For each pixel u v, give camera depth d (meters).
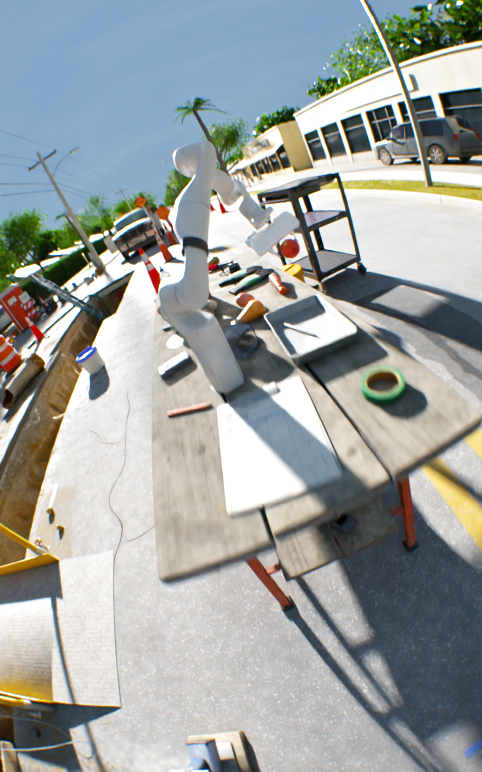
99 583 1.348
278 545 0.930
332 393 0.663
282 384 0.746
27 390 4.493
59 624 1.160
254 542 0.478
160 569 0.497
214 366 0.757
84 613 1.210
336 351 0.763
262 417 0.688
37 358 4.778
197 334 0.702
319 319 0.901
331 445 0.558
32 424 3.750
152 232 11.991
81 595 1.297
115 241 11.887
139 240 12.032
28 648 1.056
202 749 0.532
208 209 0.655
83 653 1.027
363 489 0.470
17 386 4.358
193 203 0.626
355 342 0.759
